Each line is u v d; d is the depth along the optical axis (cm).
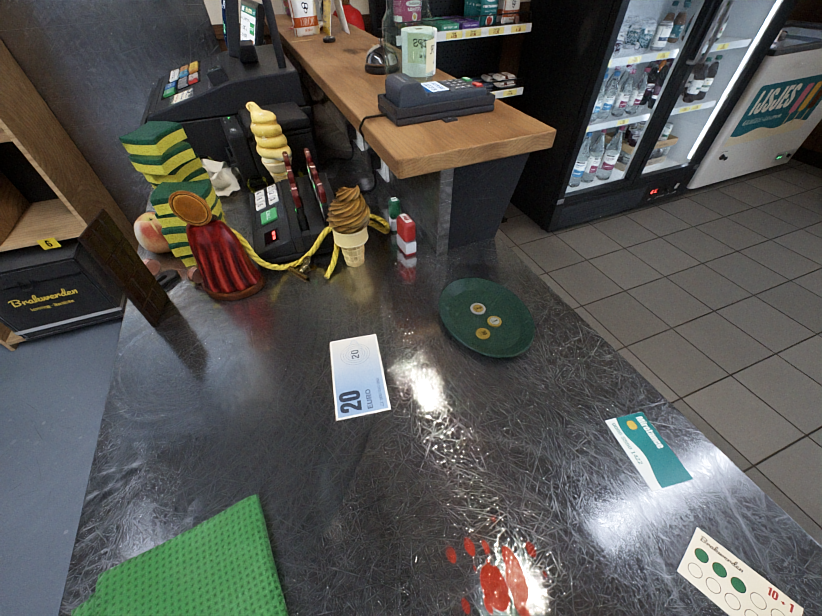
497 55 198.3
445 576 33.7
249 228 75.8
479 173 60.0
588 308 184.7
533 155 217.6
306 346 53.2
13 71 131.9
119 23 139.4
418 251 69.3
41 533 117.4
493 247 69.8
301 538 36.0
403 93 56.1
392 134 56.1
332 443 42.8
